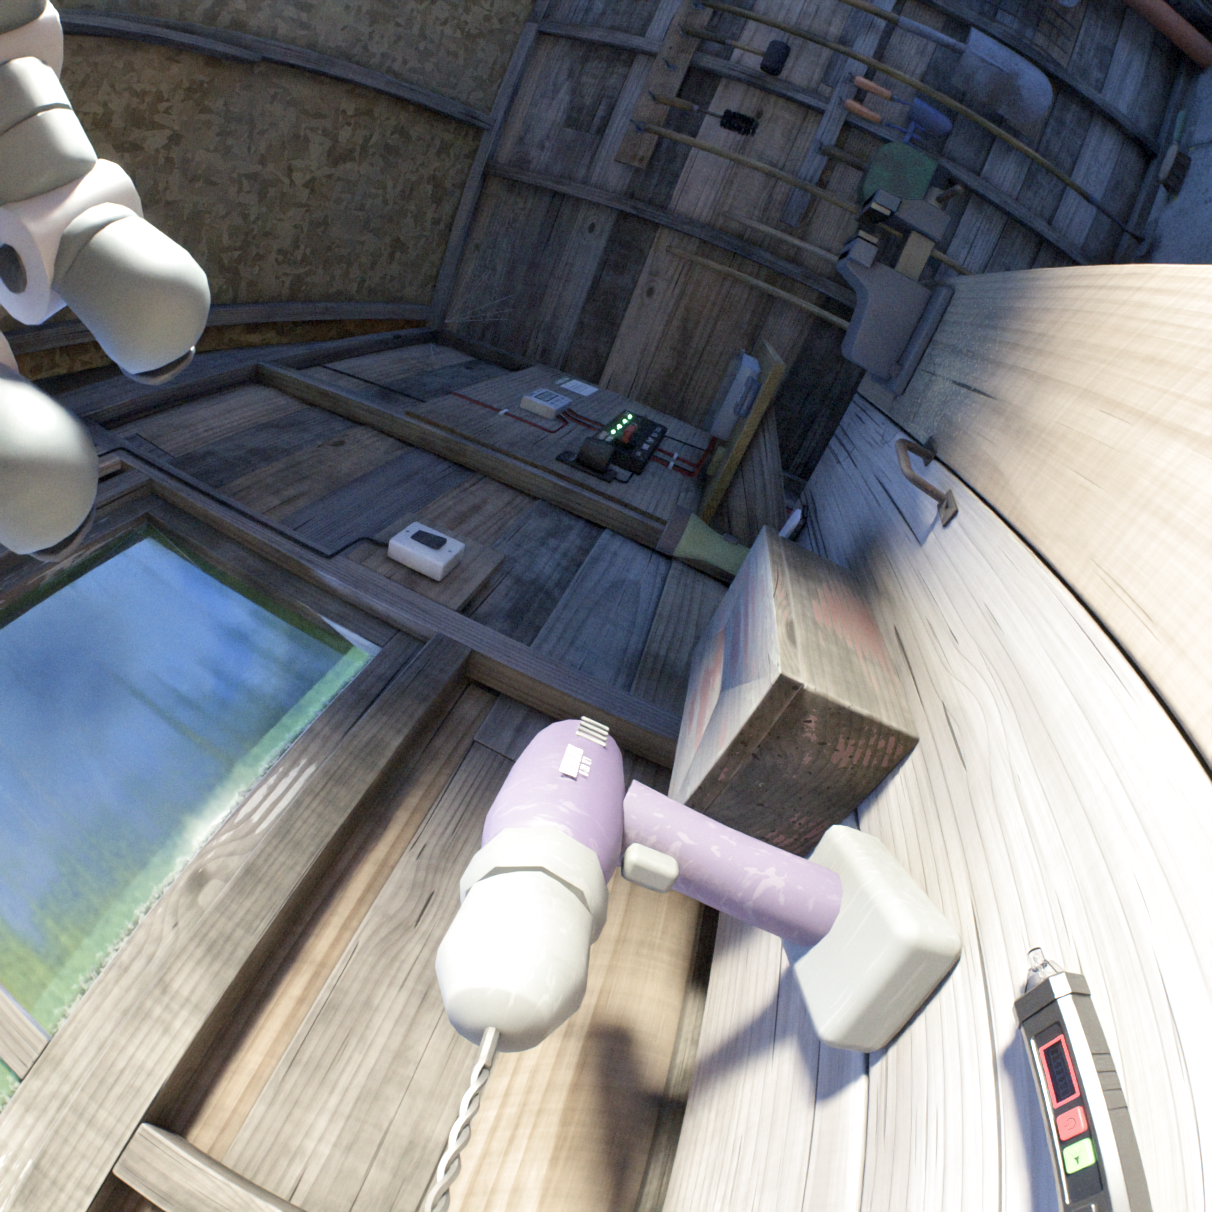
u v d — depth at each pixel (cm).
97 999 20.9
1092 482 20.4
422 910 39.3
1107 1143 5.5
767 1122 20.5
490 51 115.4
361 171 117.0
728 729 32.4
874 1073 16.9
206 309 7.3
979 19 78.2
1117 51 65.1
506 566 82.7
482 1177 23.6
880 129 109.3
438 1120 26.6
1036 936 13.9
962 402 38.1
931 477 40.0
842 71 105.5
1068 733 17.3
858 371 152.1
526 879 14.7
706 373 165.6
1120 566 17.3
